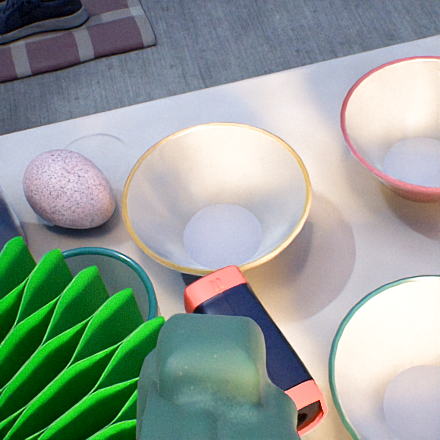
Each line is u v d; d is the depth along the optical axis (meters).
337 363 0.443
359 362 0.463
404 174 0.584
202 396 0.097
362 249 0.556
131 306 0.218
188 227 0.574
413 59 0.580
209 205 0.584
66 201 0.550
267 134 0.548
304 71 0.671
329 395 0.492
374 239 0.560
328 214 0.577
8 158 0.643
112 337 0.218
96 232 0.588
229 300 0.366
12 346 0.206
